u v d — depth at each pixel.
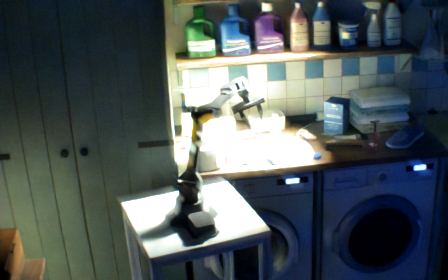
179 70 3.258
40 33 2.704
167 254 2.418
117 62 2.791
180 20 3.358
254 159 3.105
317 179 3.114
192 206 2.595
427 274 3.430
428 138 3.229
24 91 2.790
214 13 3.363
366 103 3.279
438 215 3.240
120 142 2.927
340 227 3.221
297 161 3.060
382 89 3.428
